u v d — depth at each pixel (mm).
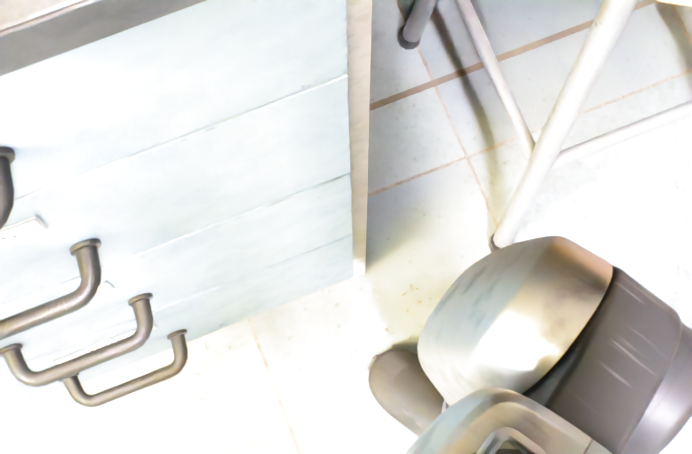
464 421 496
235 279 997
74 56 488
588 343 547
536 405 498
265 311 1284
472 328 593
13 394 1088
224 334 1278
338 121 701
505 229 1226
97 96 534
